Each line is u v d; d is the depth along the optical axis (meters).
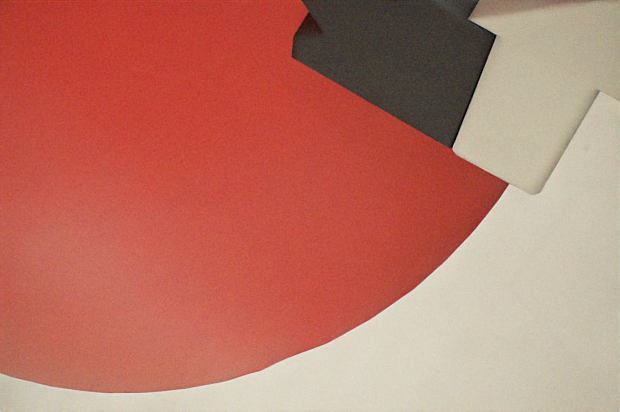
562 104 0.075
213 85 0.098
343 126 0.113
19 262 0.114
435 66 0.079
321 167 0.116
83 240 0.112
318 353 0.258
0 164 0.098
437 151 0.128
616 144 0.257
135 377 0.147
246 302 0.133
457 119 0.083
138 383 0.150
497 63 0.075
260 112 0.104
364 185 0.123
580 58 0.070
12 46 0.086
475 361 0.261
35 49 0.087
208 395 0.257
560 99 0.075
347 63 0.084
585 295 0.261
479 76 0.078
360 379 0.259
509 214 0.257
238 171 0.110
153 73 0.094
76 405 0.255
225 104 0.101
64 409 0.255
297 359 0.258
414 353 0.259
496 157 0.084
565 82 0.073
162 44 0.092
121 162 0.102
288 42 0.099
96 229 0.111
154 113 0.098
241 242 0.121
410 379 0.260
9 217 0.106
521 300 0.260
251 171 0.111
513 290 0.259
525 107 0.077
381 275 0.143
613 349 0.262
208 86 0.098
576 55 0.070
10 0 0.082
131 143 0.100
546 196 0.257
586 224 0.259
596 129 0.256
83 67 0.090
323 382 0.259
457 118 0.083
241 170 0.110
